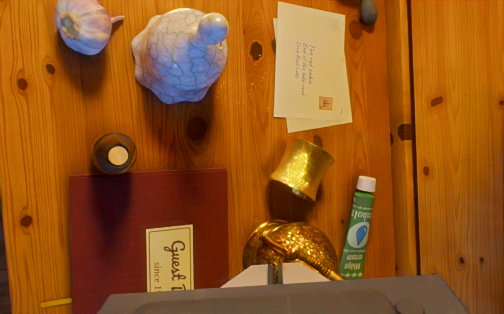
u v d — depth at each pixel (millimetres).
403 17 545
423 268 543
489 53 432
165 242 403
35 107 374
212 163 449
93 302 376
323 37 504
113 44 401
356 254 529
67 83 385
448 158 492
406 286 90
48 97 378
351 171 531
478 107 449
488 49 432
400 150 565
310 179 442
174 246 407
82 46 356
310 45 496
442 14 483
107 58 399
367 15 517
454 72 474
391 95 573
